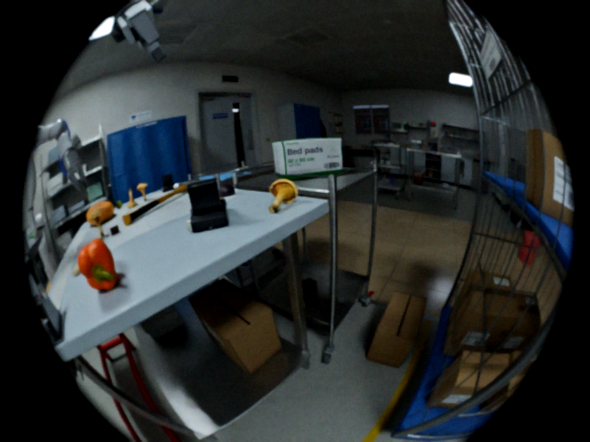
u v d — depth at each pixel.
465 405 0.099
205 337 0.783
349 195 3.593
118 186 1.392
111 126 1.419
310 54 2.596
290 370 0.634
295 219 0.387
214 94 2.608
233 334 0.535
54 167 0.668
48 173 0.603
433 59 1.875
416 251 1.699
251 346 0.593
